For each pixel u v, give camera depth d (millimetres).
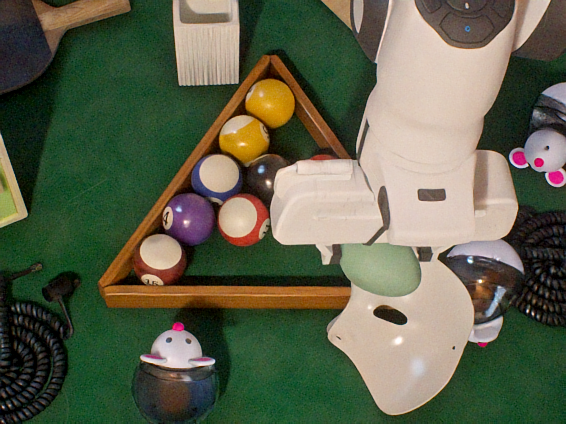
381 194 880
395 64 808
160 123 1362
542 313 1246
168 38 1420
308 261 1281
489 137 1366
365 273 1018
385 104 845
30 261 1271
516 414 1204
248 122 1299
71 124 1357
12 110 1364
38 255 1275
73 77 1389
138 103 1374
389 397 1203
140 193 1316
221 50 1330
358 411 1201
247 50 1415
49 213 1300
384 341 1225
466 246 1210
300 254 1285
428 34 773
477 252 1198
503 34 778
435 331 1208
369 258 1014
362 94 1389
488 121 1376
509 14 780
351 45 1424
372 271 1016
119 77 1391
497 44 778
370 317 1213
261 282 1268
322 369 1222
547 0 856
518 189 1333
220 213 1257
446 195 871
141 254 1223
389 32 813
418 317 1219
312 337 1238
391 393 1205
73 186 1318
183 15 1367
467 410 1205
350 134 1362
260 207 1254
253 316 1248
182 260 1230
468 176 879
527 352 1237
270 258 1282
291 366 1222
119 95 1379
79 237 1287
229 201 1256
